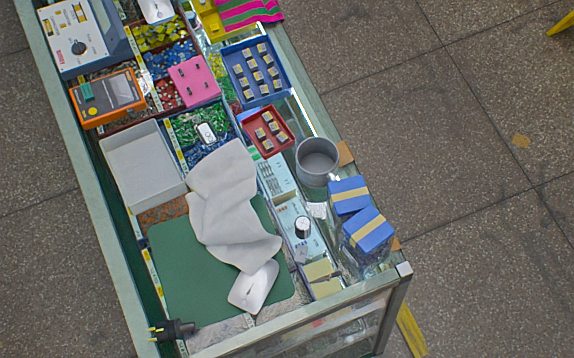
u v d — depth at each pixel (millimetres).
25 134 2590
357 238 1253
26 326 2309
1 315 2326
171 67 1539
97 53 1528
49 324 2309
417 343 2250
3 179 2520
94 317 2313
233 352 1313
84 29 1554
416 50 2687
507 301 2296
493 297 2302
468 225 2402
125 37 1498
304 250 1362
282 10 2778
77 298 2340
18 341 2290
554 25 2711
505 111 2571
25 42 2749
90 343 2280
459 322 2273
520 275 2329
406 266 1355
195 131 1485
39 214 2463
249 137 1468
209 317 1325
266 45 1564
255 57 1553
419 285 2324
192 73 1530
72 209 2467
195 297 1341
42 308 2330
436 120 2565
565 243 2368
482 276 2330
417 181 2472
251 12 1577
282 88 1520
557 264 2340
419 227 2404
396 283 1367
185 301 1339
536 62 2649
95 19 1564
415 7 2765
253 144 1467
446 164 2495
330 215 1381
